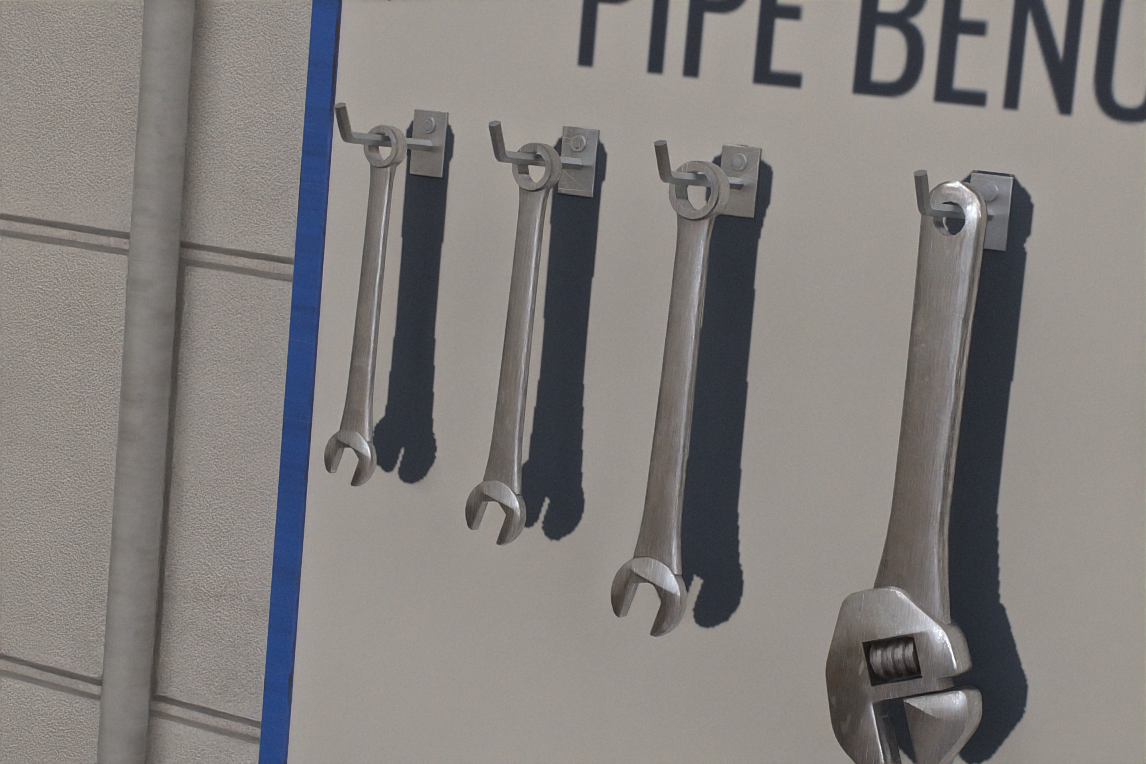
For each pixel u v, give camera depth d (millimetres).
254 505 1168
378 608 1115
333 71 1104
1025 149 953
